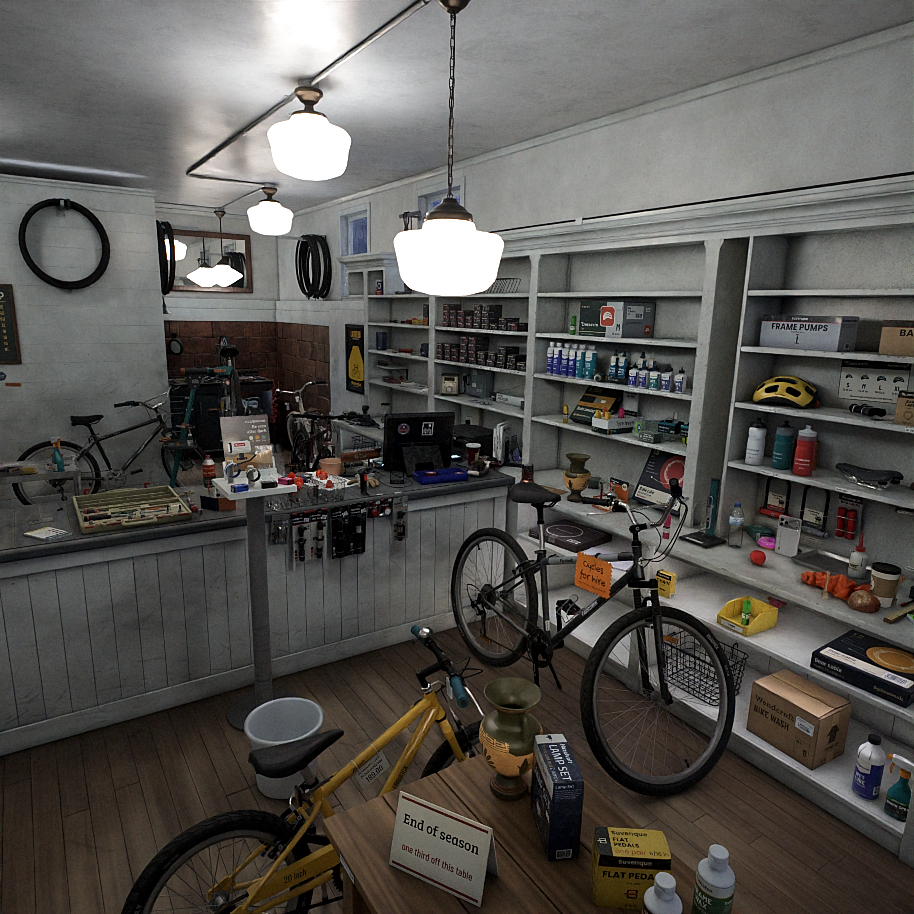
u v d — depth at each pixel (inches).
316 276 279.41
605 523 130.20
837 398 112.93
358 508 132.62
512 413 171.94
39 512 120.49
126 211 230.94
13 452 226.87
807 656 103.02
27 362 223.95
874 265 105.94
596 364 159.53
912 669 95.04
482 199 191.40
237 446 114.10
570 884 52.28
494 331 174.77
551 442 172.41
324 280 282.14
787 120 115.61
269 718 105.10
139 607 115.06
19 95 144.11
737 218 112.36
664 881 43.57
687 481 127.70
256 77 129.10
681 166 134.51
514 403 184.38
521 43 109.64
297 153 127.58
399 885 51.82
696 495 128.96
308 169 130.41
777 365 121.29
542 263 159.22
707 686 125.35
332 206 279.08
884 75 102.40
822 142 111.10
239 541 122.53
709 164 129.17
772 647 105.57
